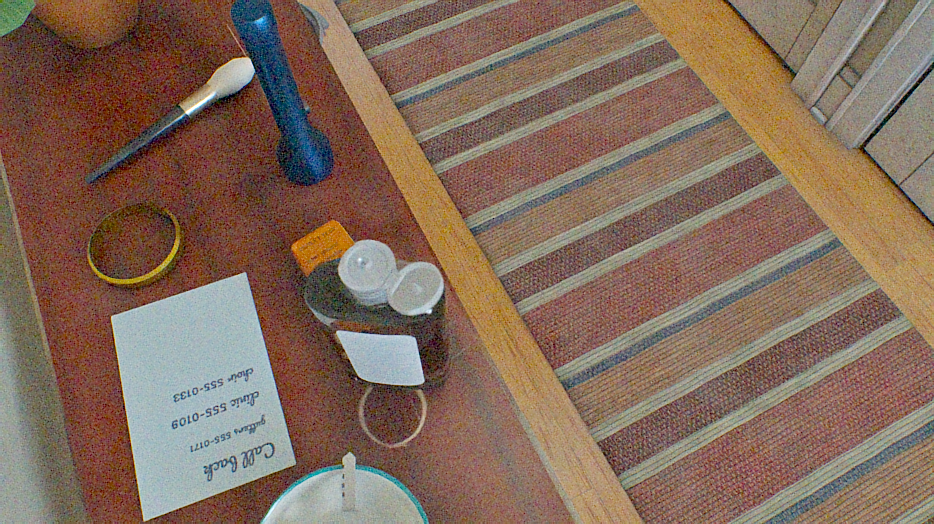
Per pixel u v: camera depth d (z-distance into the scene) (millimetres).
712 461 1199
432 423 458
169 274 509
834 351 1286
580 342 1298
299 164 520
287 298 499
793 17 1504
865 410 1236
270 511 411
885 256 1378
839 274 1356
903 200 1435
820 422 1228
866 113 1406
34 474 472
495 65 1600
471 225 1412
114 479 444
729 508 1165
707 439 1216
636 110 1539
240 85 573
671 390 1256
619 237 1397
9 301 551
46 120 573
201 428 457
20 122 572
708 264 1368
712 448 1209
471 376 472
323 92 583
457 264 1379
